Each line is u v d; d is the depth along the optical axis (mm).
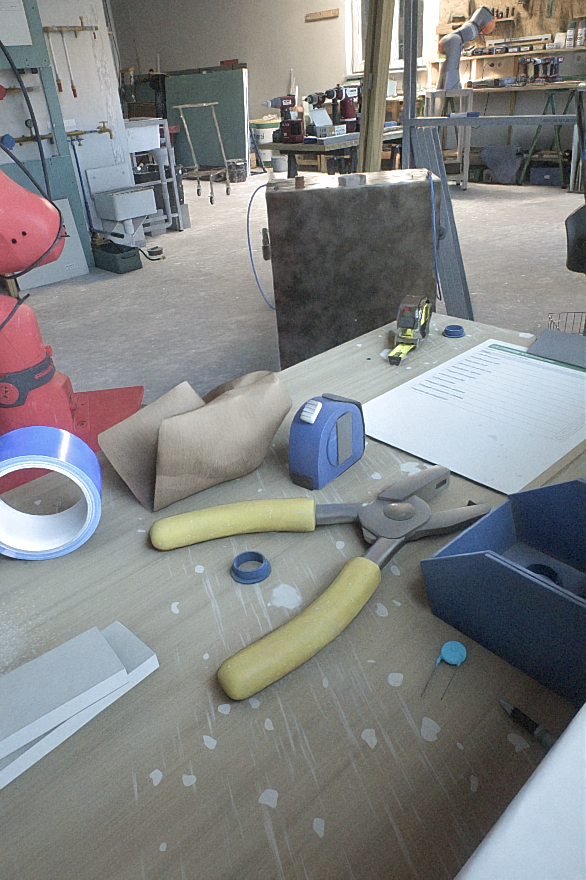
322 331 1804
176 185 5289
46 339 3268
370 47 2619
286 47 8399
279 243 1684
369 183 1628
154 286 3999
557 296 3276
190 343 3065
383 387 738
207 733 361
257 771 339
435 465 545
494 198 5743
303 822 314
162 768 344
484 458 584
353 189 1615
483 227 4766
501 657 390
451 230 2737
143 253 4453
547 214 4999
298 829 311
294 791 328
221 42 9228
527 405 667
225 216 5931
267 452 628
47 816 326
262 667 373
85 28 4105
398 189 1614
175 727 366
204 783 335
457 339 850
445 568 399
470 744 343
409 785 326
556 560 457
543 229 4573
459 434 625
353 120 3624
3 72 3988
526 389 700
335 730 357
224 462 548
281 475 590
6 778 341
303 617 401
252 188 7359
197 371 2758
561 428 621
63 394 1044
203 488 559
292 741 353
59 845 313
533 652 367
